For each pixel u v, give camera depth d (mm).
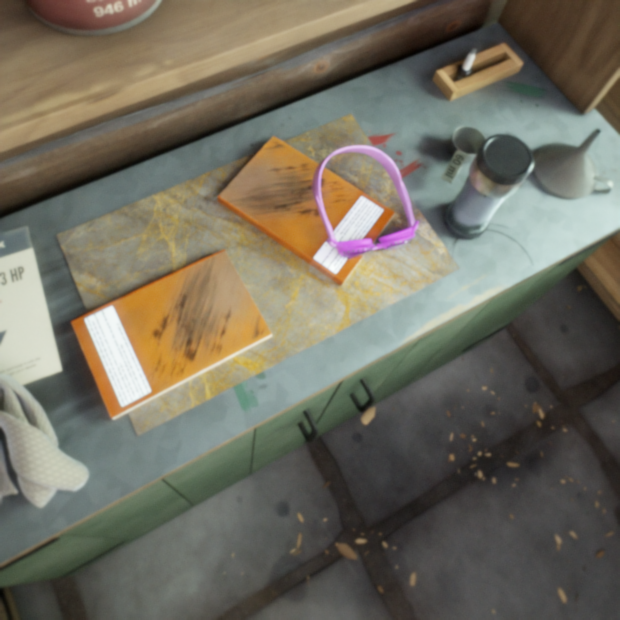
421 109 1021
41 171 884
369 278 871
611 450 1592
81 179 948
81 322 802
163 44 468
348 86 1035
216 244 882
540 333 1731
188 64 461
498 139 781
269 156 940
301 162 939
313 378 802
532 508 1517
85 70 452
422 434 1583
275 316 836
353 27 975
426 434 1583
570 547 1482
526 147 777
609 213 947
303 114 1002
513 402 1635
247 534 1454
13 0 481
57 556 960
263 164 932
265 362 806
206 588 1398
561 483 1549
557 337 1729
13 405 717
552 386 1663
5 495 717
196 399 779
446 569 1444
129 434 756
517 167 763
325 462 1541
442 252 897
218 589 1398
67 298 833
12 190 885
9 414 716
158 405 773
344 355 818
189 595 1389
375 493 1511
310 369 807
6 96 437
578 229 930
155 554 1424
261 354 811
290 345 819
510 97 1044
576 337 1732
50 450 695
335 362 813
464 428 1596
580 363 1697
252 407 780
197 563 1420
